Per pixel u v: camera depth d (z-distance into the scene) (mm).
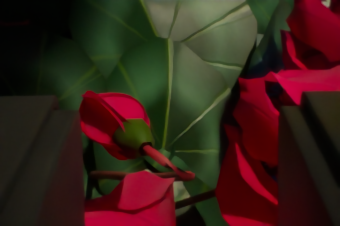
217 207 333
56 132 80
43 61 310
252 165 270
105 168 314
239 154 270
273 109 242
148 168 327
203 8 347
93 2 330
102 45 325
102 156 312
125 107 242
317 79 264
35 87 310
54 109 90
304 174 72
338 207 62
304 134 78
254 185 264
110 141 235
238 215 256
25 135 75
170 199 229
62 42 311
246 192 262
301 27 314
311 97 85
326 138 75
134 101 243
